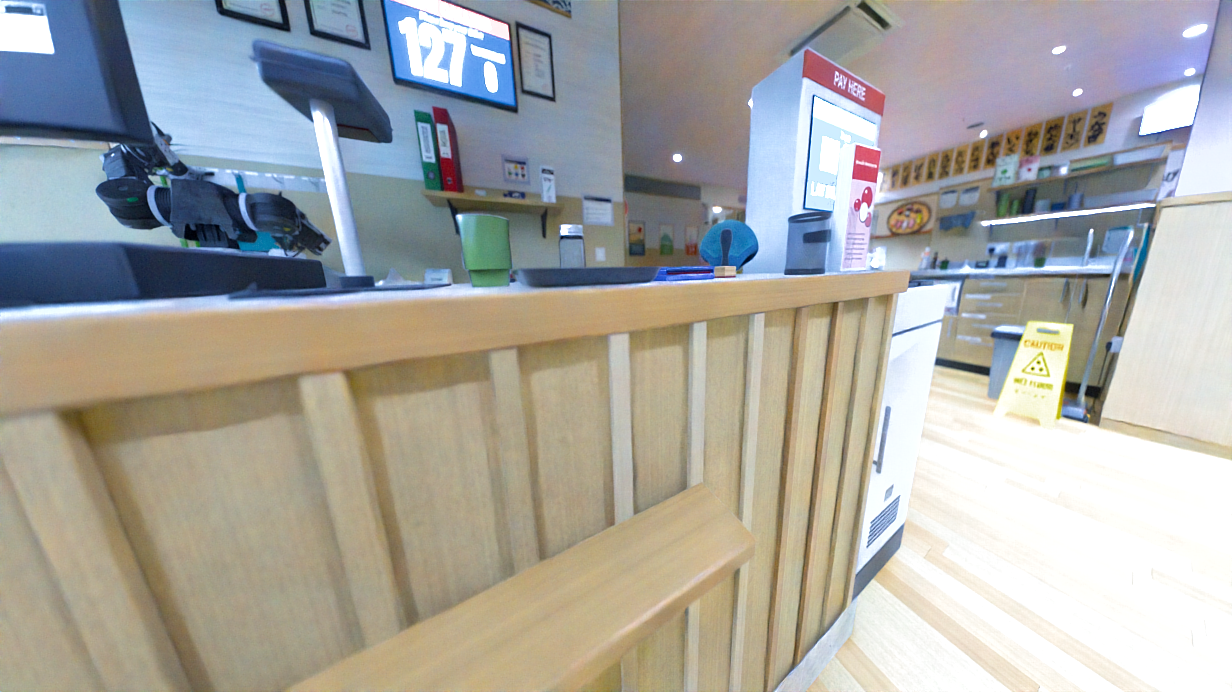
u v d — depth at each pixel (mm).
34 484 140
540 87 1974
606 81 2189
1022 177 2782
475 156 1856
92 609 156
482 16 1713
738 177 6858
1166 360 1716
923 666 823
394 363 207
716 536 310
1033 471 1571
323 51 1474
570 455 300
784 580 586
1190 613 903
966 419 2118
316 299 214
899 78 3441
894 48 2963
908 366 899
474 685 202
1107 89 3773
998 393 2384
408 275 1780
